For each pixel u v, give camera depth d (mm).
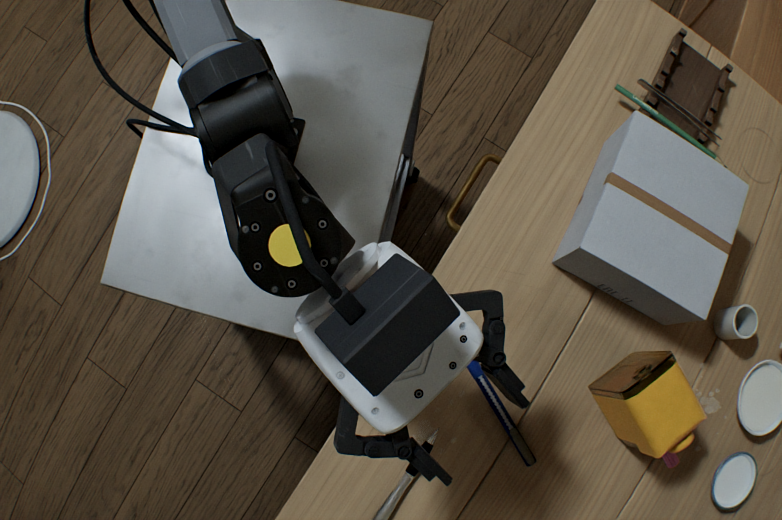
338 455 639
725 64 708
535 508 632
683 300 561
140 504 1338
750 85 705
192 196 725
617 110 695
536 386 651
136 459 1354
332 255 353
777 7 761
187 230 720
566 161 686
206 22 392
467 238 672
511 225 675
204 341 1396
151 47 1498
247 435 1367
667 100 666
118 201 1440
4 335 1390
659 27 713
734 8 832
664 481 635
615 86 672
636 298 621
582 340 658
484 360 454
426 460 446
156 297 708
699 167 582
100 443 1357
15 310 1399
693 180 580
